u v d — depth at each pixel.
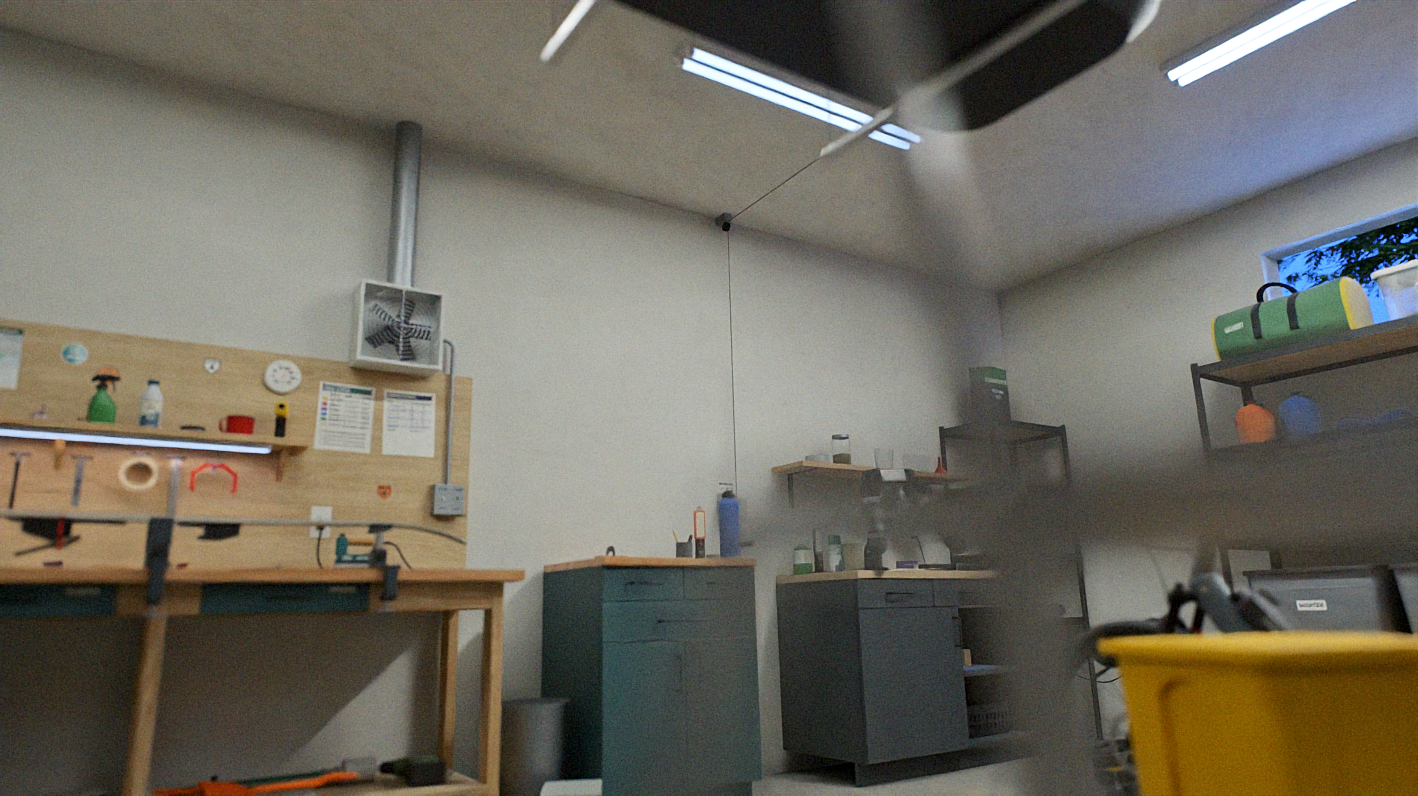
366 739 3.198
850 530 0.231
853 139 2.608
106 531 2.880
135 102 3.211
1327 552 0.328
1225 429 0.170
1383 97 3.665
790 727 4.152
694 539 4.151
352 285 3.509
